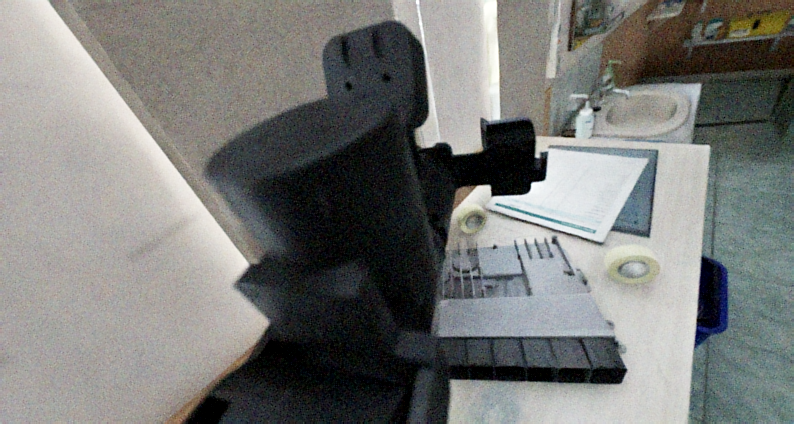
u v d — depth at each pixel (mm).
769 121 2223
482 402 304
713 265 976
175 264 320
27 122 224
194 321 348
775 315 1131
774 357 1024
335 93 137
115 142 263
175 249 317
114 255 280
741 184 1749
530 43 825
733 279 1286
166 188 299
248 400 81
